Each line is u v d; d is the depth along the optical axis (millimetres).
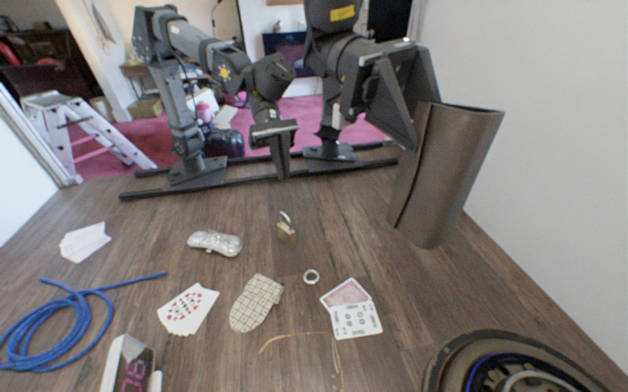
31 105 1718
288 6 3345
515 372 359
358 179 855
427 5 744
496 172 592
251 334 476
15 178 741
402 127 283
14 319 517
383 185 823
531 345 407
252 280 554
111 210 777
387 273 567
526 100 500
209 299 533
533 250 530
